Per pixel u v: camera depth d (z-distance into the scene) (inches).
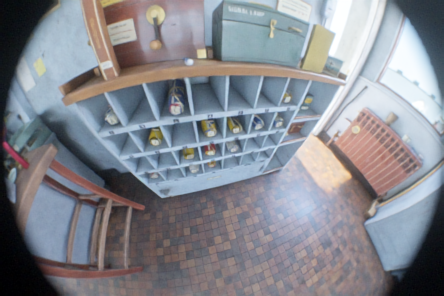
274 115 20.04
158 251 24.79
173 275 21.17
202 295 18.48
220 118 20.30
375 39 20.89
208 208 34.46
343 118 47.10
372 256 18.17
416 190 12.79
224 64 11.39
